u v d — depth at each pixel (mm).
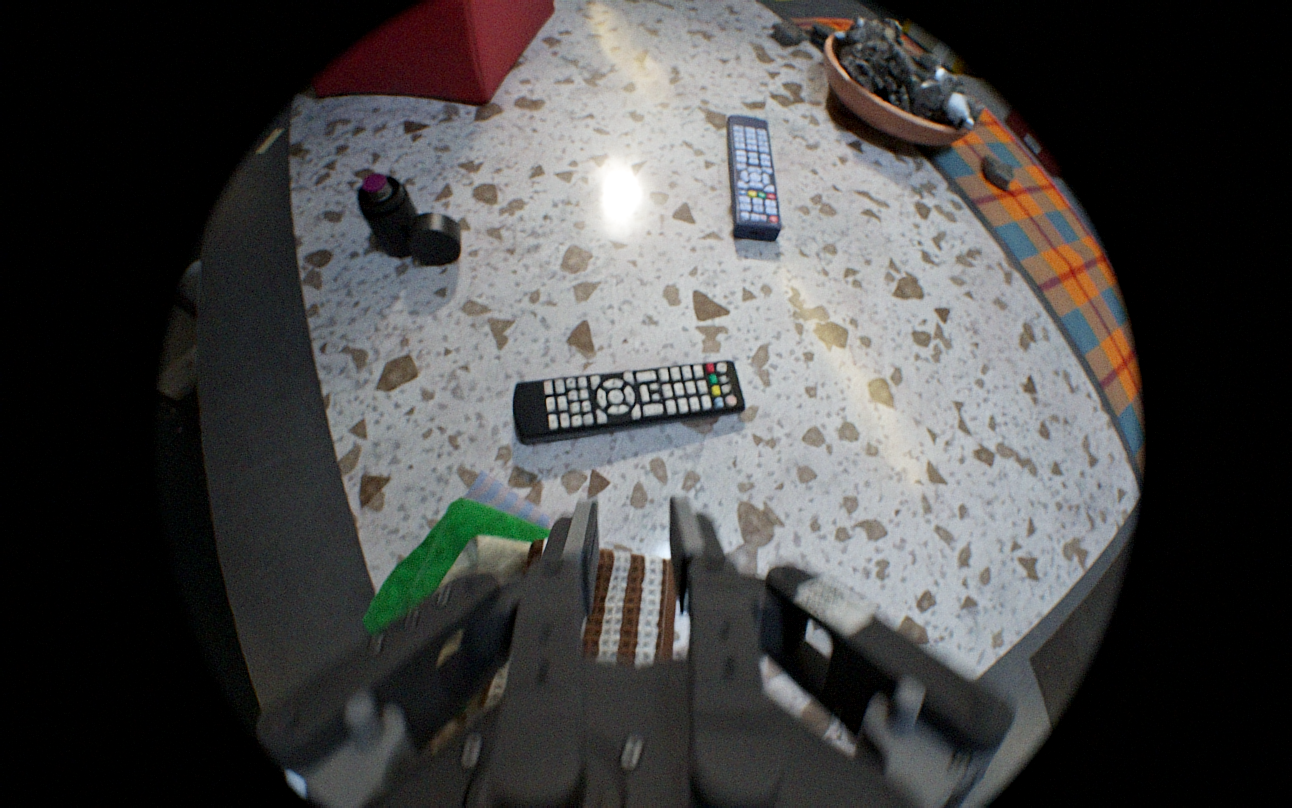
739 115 483
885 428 395
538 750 54
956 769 60
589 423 345
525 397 345
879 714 73
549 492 348
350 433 346
